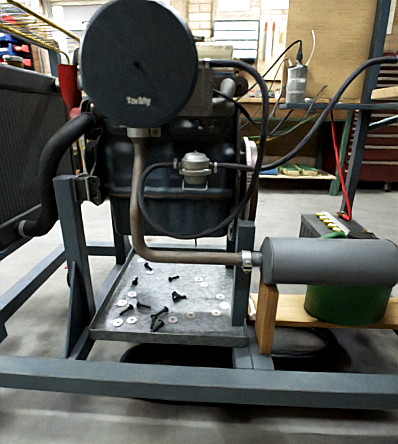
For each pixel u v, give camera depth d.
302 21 0.862
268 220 2.101
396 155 2.721
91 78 0.393
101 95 0.400
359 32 0.861
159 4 0.357
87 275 0.716
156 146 0.681
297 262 0.569
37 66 3.085
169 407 0.743
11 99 0.676
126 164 0.691
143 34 0.369
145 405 0.748
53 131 0.870
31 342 0.957
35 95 0.772
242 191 0.719
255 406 0.745
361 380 0.590
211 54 0.612
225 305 0.826
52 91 0.846
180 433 0.680
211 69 0.512
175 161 0.615
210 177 0.689
